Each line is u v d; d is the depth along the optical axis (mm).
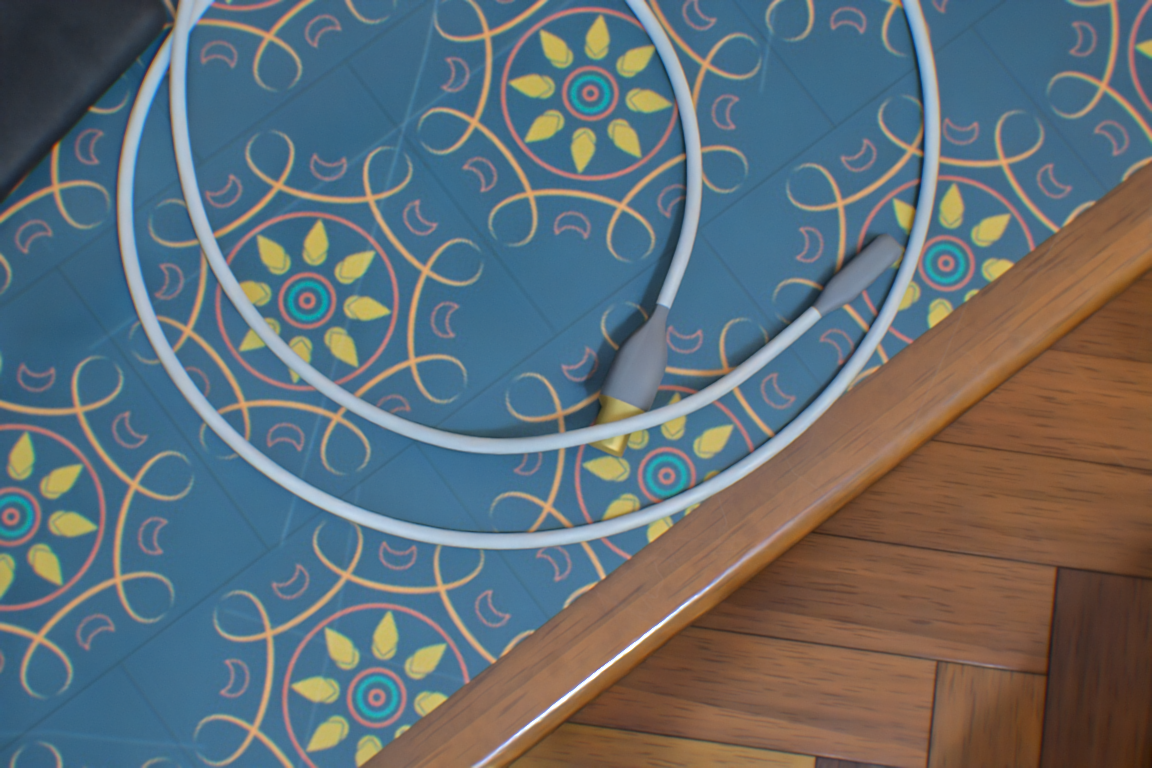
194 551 581
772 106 606
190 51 604
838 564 1152
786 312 596
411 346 592
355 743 574
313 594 580
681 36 608
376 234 597
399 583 581
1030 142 606
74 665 575
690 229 592
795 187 602
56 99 586
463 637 579
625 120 604
